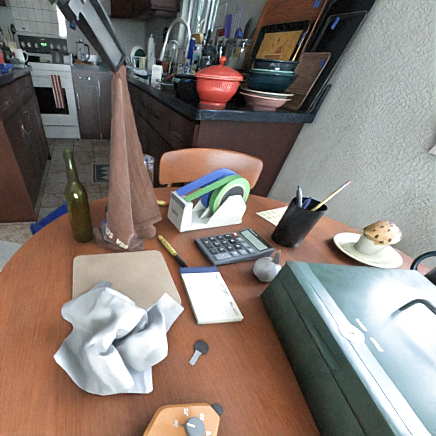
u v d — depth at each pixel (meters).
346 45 0.868
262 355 0.342
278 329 0.367
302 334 0.313
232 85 0.939
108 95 3.423
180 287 0.433
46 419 0.267
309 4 1.007
